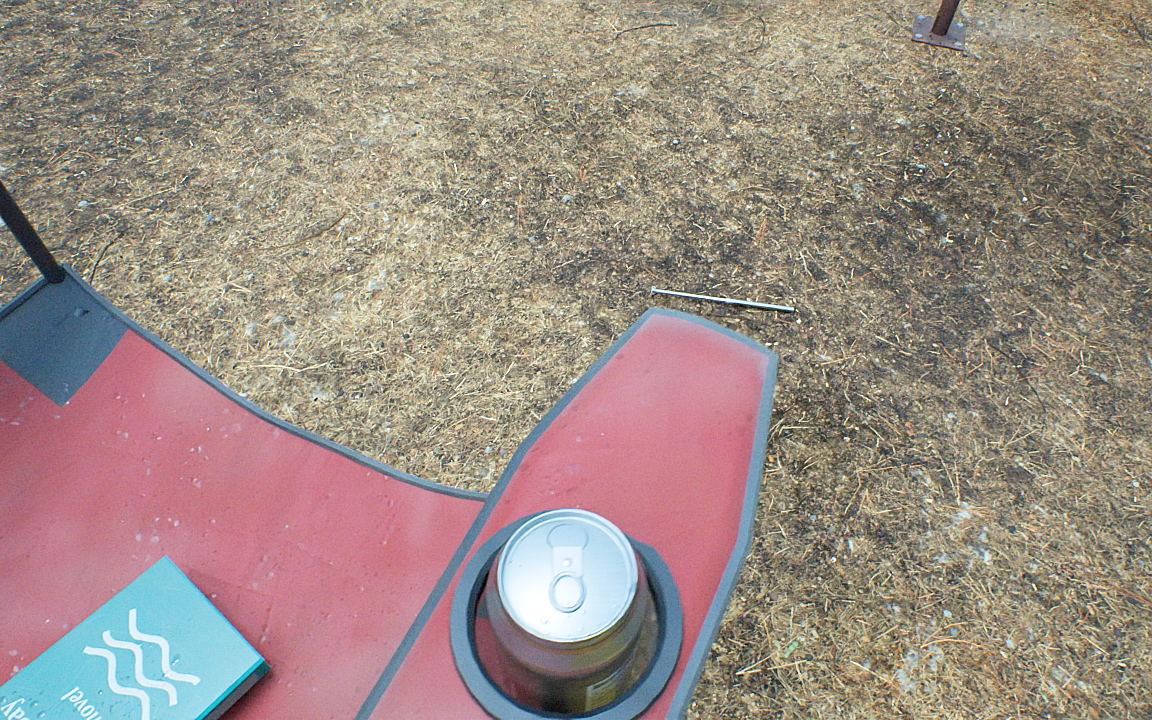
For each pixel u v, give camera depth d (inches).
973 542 41.10
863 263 53.59
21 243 26.79
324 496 25.80
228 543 25.41
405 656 13.53
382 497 25.66
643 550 14.38
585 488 15.10
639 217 55.55
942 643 37.76
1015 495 42.93
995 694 36.37
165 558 23.93
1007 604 39.08
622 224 55.04
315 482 26.00
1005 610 38.88
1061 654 37.63
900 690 36.33
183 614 22.85
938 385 47.40
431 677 13.23
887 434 45.09
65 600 24.03
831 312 50.71
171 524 25.56
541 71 66.30
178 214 54.00
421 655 13.50
